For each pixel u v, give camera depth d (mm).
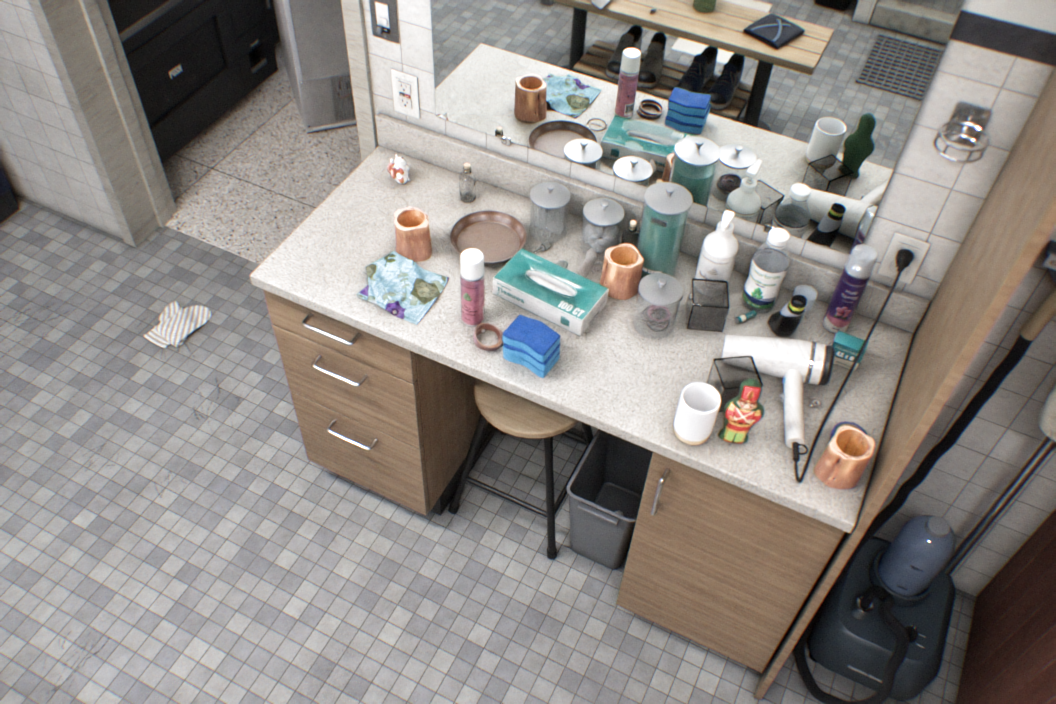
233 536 2597
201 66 3566
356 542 2596
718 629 2236
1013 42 1528
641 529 2082
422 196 2246
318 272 2068
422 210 2213
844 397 1886
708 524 1947
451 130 2242
